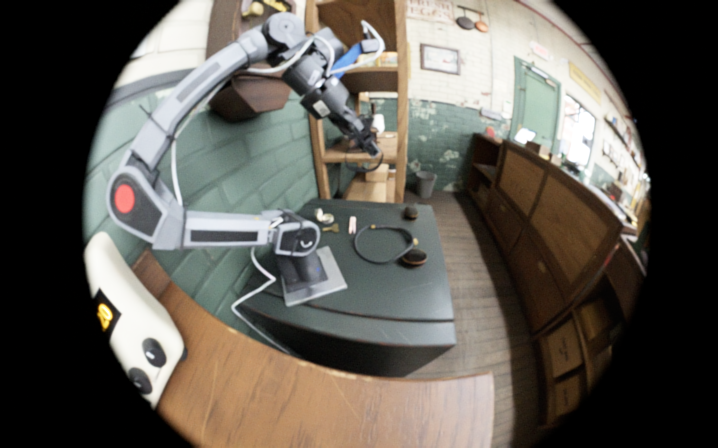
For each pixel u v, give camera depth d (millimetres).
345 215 596
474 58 1266
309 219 581
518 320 789
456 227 1698
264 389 84
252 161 385
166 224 104
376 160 695
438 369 674
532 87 1175
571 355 247
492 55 1136
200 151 222
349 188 1319
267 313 300
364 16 450
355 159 707
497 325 813
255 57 129
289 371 104
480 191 1969
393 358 327
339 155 743
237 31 116
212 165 259
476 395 74
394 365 390
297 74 184
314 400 84
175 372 52
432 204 2085
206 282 251
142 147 59
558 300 499
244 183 367
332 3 319
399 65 463
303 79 193
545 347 476
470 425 51
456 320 912
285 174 544
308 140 669
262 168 428
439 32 1168
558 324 478
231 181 323
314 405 81
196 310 130
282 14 100
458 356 714
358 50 201
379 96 1832
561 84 869
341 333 279
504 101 1459
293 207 625
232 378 82
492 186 1495
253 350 113
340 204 657
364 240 491
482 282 1122
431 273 387
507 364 570
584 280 340
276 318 295
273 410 69
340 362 480
